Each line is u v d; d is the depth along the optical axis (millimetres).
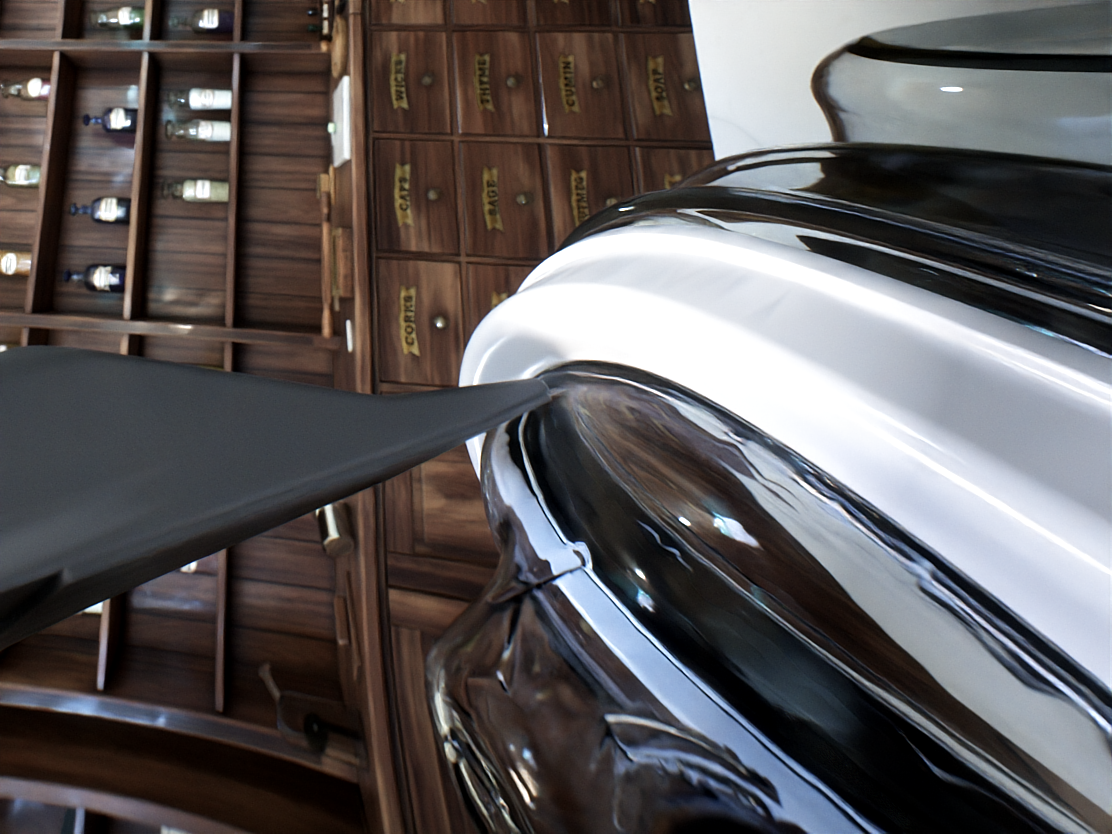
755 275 89
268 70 2001
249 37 2057
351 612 1357
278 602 1654
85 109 2062
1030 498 70
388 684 1264
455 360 1383
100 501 60
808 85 254
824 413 75
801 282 88
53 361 67
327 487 69
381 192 1491
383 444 74
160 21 2110
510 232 1436
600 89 1492
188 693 1515
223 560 1535
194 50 1865
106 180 1992
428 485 1332
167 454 65
